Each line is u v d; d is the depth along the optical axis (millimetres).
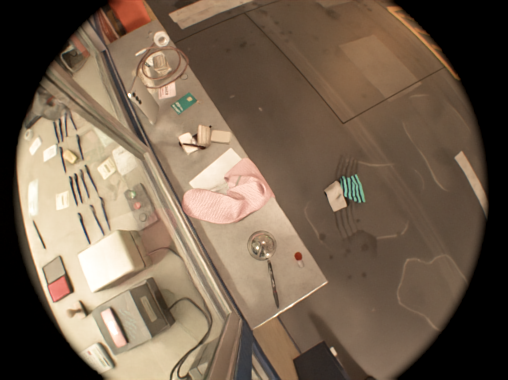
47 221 685
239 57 1921
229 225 619
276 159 1672
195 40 1993
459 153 1652
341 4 2106
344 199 1571
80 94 358
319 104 1780
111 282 530
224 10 2095
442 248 1472
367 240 1510
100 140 752
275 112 1770
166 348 586
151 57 776
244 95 1817
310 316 1401
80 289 629
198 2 2147
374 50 1926
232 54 1932
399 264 1460
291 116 1758
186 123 701
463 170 1614
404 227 1522
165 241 662
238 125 1750
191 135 690
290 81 1842
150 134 696
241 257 598
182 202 632
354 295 1423
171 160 672
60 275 636
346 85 1824
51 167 735
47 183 720
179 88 736
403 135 1699
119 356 578
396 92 1803
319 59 1899
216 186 648
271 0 2124
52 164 738
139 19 1697
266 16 2055
